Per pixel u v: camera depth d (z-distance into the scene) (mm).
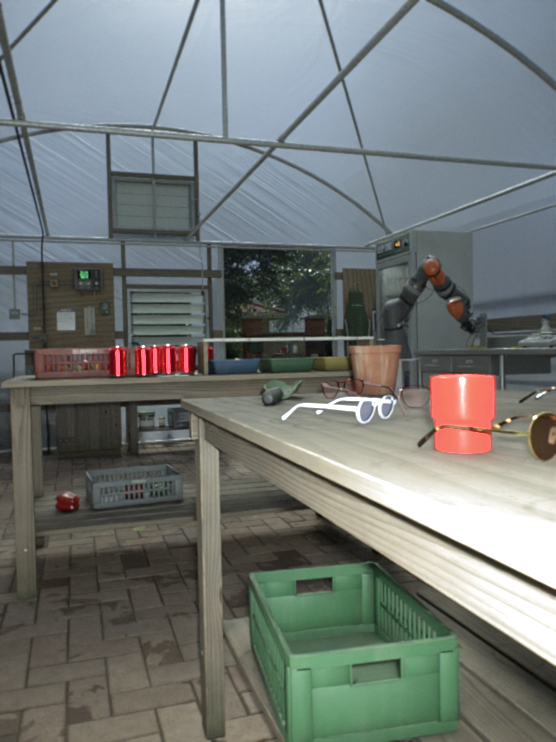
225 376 2534
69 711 1613
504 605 438
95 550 2945
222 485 3186
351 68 2510
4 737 1509
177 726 1536
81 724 1553
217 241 6303
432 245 5441
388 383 1519
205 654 1469
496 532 382
